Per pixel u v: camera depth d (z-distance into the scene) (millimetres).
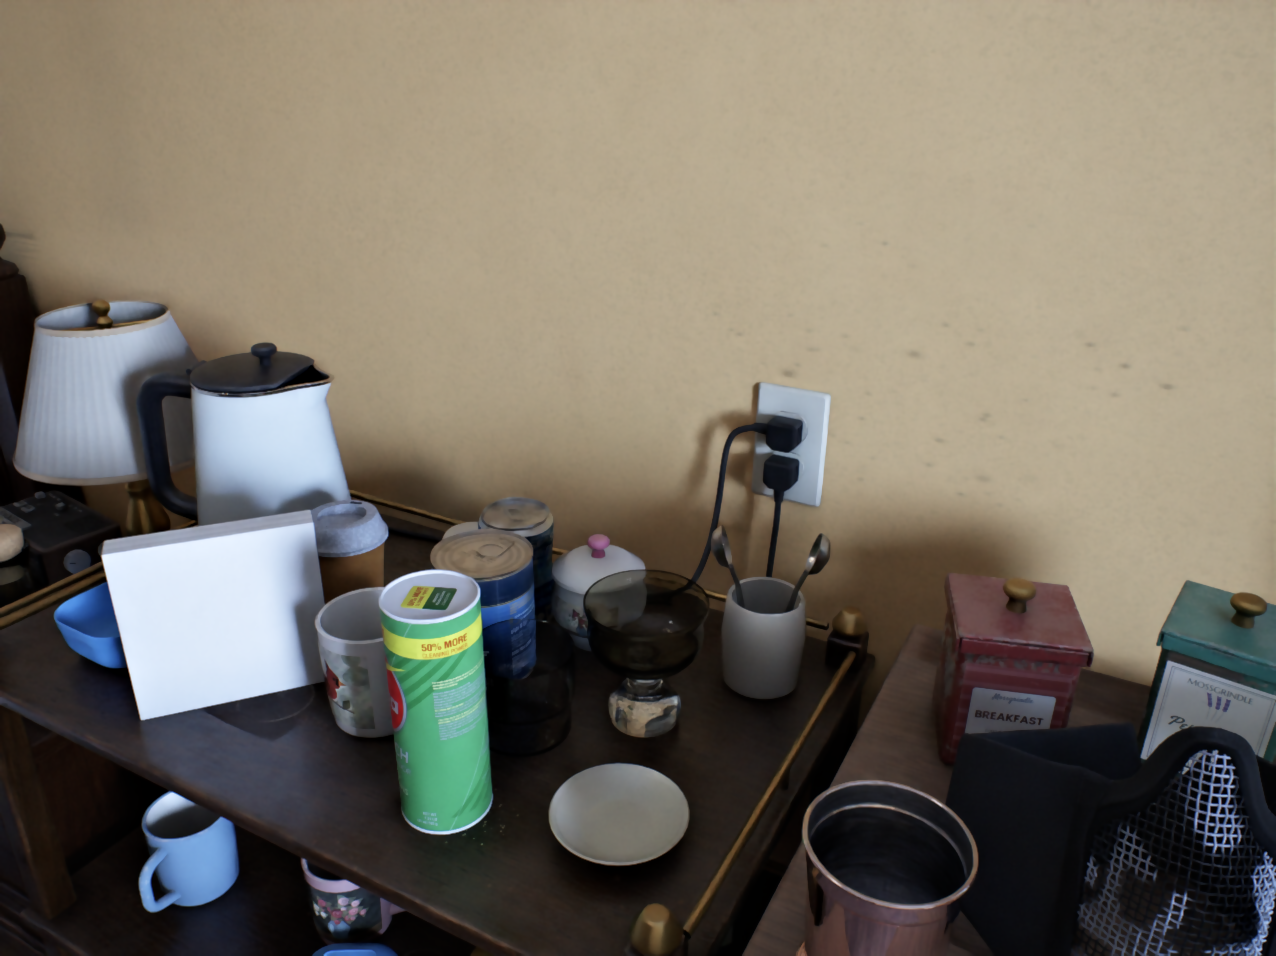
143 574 759
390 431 1172
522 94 926
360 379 1165
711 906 639
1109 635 841
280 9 1026
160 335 1093
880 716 726
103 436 1055
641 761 767
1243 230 691
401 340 1111
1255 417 729
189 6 1085
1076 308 761
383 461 1196
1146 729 671
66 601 887
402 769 683
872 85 775
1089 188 728
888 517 901
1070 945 488
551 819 683
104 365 1051
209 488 948
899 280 819
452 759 669
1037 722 648
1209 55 665
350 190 1069
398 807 718
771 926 553
